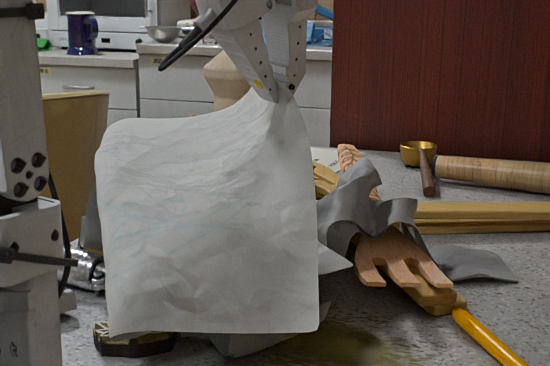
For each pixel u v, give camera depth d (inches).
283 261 16.46
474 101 37.62
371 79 38.81
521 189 31.05
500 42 36.65
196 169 18.92
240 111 21.36
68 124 76.83
